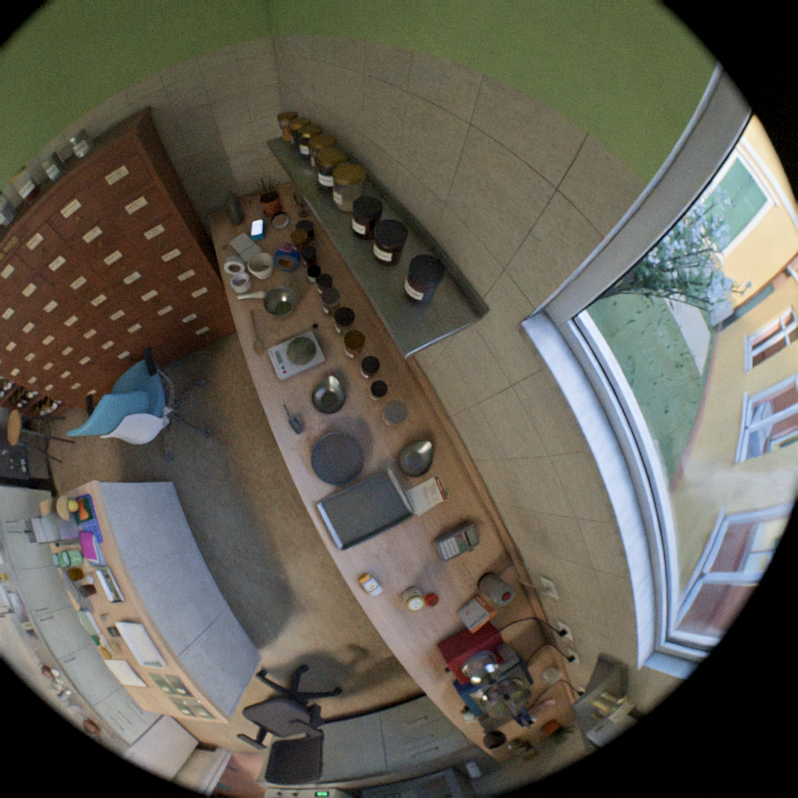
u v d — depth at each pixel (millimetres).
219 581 1413
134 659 472
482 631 619
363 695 995
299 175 786
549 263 358
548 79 174
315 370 1140
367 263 633
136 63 498
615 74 91
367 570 833
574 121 188
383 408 1081
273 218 1360
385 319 577
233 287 1250
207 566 1454
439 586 795
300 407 1079
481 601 707
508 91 240
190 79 749
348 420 1062
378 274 621
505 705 315
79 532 748
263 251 1393
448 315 582
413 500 940
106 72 432
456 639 642
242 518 1629
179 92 781
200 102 896
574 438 423
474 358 695
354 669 1134
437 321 576
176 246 1207
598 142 177
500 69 221
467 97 309
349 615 1357
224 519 1616
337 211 708
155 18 333
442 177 491
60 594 754
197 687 484
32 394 1371
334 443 1027
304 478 973
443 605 757
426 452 1001
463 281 586
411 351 548
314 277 1268
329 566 1517
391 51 357
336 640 1260
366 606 768
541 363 435
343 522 909
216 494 1685
